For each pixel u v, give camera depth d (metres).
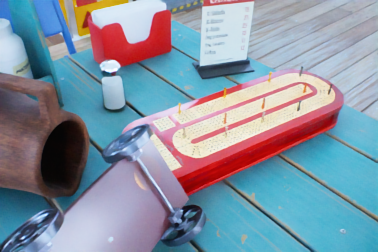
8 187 0.449
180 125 0.536
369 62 2.276
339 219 0.463
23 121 0.421
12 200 0.482
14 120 0.422
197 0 3.044
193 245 0.442
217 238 0.440
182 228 0.420
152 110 0.636
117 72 0.592
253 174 0.522
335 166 0.536
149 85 0.697
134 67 0.749
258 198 0.488
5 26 0.552
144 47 0.756
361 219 0.464
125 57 0.742
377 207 0.478
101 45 0.705
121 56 0.735
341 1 3.069
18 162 0.410
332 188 0.504
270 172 0.525
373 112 1.877
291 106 0.575
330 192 0.497
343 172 0.526
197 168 0.469
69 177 0.493
